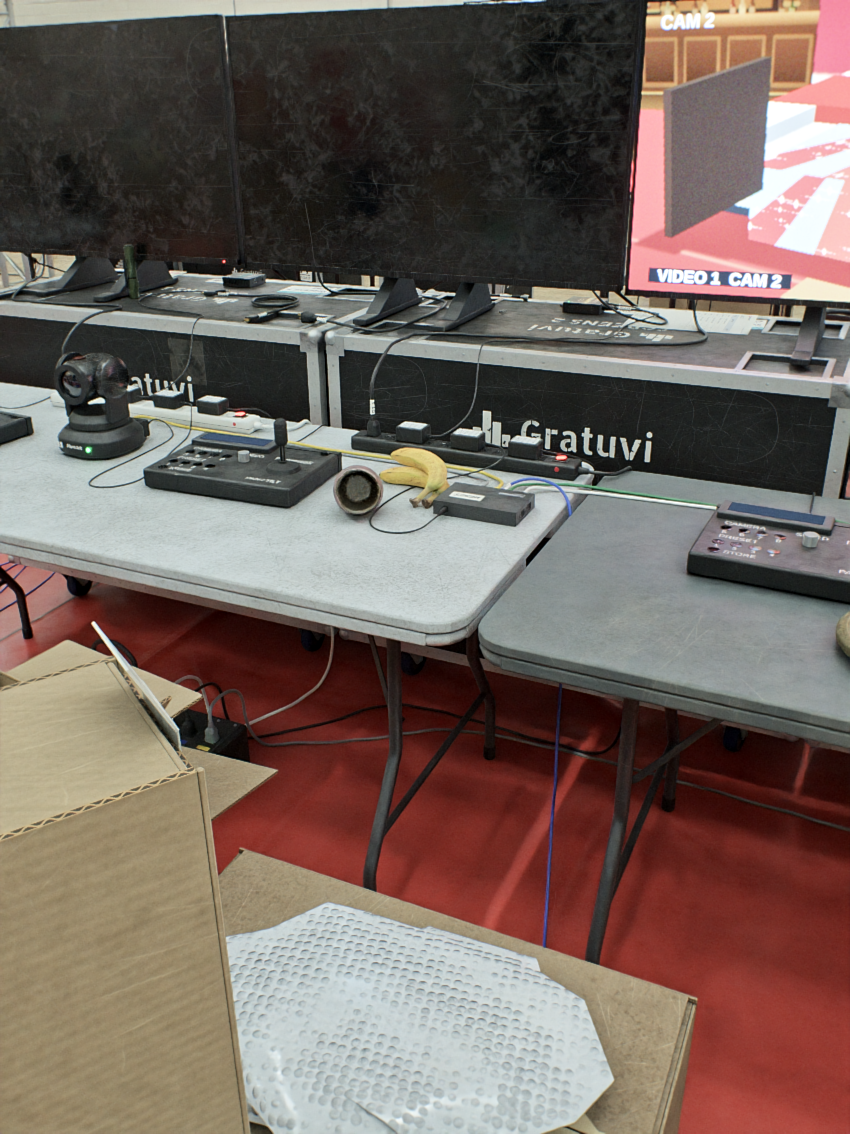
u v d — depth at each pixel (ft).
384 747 7.991
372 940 3.532
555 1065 2.993
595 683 4.478
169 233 8.623
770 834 7.012
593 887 6.572
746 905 6.412
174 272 10.131
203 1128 1.588
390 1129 2.791
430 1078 3.108
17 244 9.399
